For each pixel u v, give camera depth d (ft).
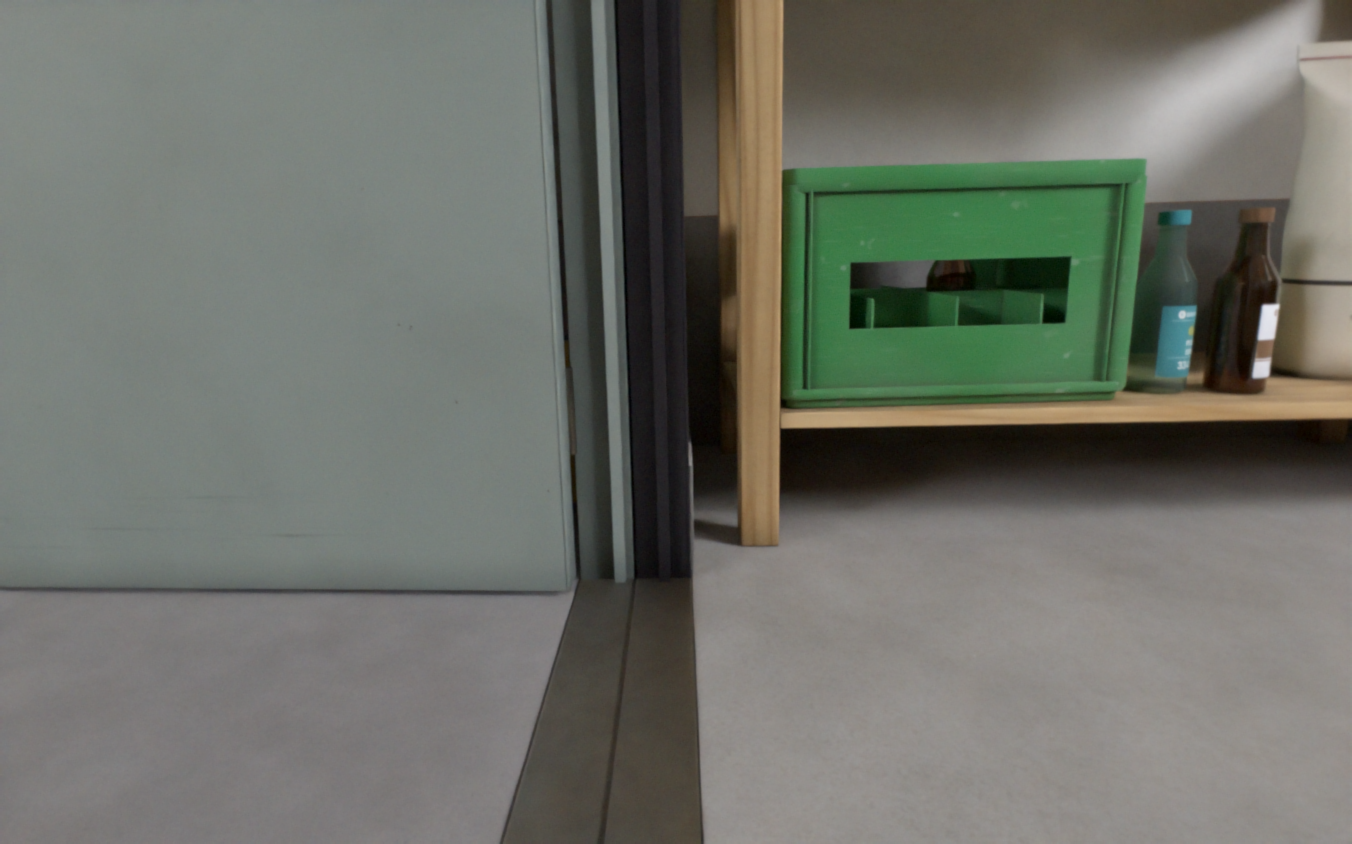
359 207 2.213
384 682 1.980
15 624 2.358
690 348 4.128
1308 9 3.680
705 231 3.993
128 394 2.391
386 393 2.328
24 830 1.497
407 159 2.174
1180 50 3.739
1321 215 2.962
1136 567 2.537
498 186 2.171
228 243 2.265
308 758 1.688
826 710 1.809
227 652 2.154
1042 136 3.846
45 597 2.543
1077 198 2.613
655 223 2.263
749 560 2.682
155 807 1.550
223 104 2.179
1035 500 3.211
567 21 2.187
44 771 1.670
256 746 1.735
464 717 1.821
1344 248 2.917
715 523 3.049
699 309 4.081
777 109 2.475
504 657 2.086
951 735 1.705
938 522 2.992
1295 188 3.094
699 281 4.049
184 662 2.107
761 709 1.820
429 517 2.406
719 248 3.835
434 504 2.395
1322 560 2.551
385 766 1.654
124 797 1.581
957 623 2.201
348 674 2.023
